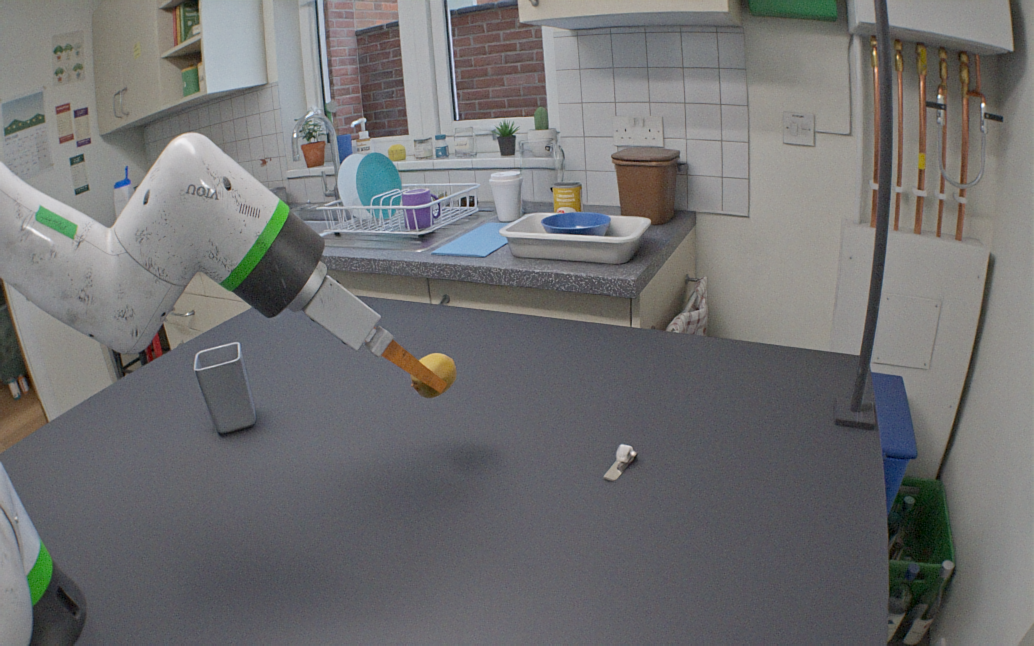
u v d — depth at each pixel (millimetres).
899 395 1222
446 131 2038
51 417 2337
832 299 1487
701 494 623
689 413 780
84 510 614
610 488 652
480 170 1839
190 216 459
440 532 603
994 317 1140
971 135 1113
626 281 1095
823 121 1319
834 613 432
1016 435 897
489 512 630
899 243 1250
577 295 1198
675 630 454
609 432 757
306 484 689
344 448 762
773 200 1470
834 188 1374
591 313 1199
